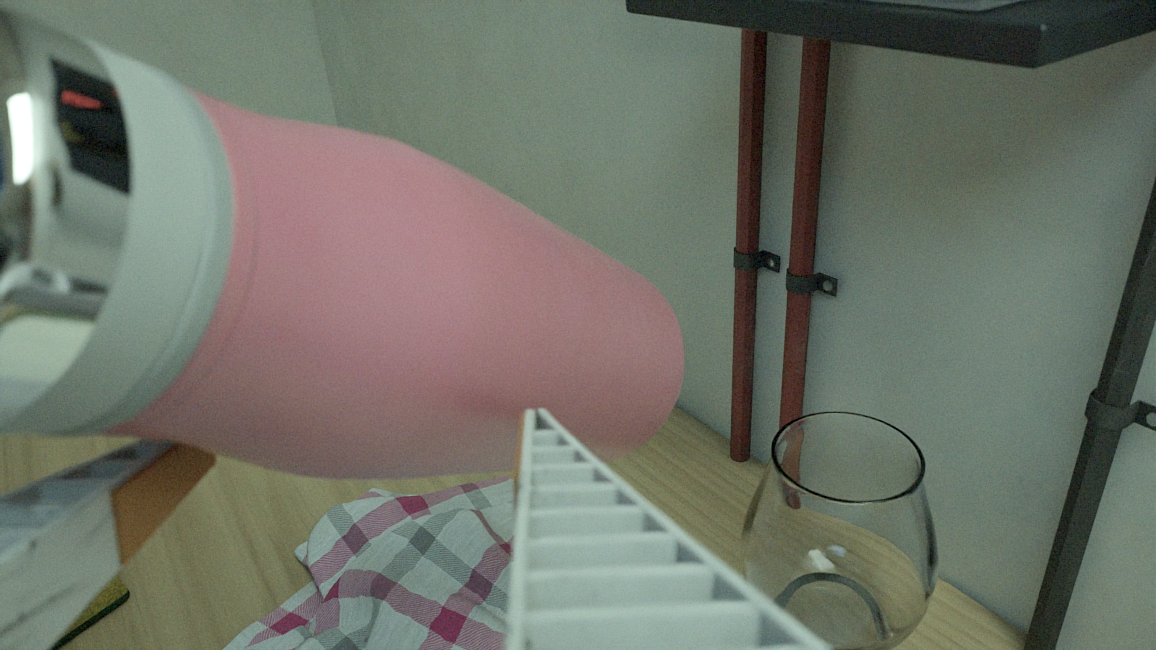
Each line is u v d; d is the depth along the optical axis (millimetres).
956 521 425
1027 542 394
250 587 464
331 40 939
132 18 777
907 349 414
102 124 93
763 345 503
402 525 471
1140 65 290
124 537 133
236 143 114
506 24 622
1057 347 349
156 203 97
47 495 134
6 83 86
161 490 146
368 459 151
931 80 356
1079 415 351
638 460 545
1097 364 338
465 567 443
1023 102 327
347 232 128
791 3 279
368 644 399
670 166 519
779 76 424
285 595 458
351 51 899
